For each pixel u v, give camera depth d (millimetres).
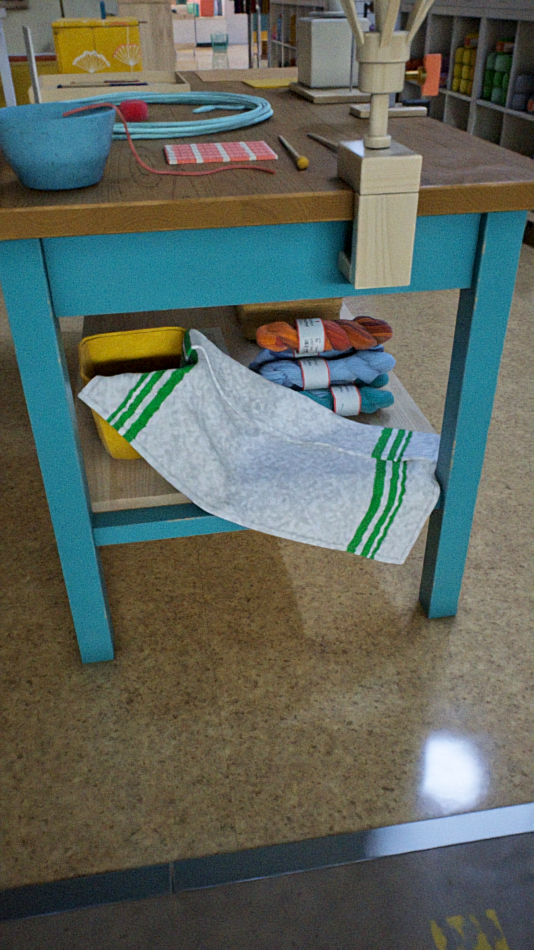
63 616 1358
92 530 1127
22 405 2054
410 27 819
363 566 1463
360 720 1156
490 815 1019
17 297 907
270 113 1322
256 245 936
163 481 1204
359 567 1461
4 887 948
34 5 6757
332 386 1365
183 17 12711
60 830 1011
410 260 891
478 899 927
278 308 1614
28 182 874
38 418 999
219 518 1161
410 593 1396
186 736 1136
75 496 1075
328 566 1465
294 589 1410
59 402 991
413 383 2134
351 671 1239
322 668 1246
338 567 1462
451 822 1011
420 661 1255
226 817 1024
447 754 1103
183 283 948
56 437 1019
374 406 1356
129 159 1040
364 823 1014
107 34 1813
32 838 1002
